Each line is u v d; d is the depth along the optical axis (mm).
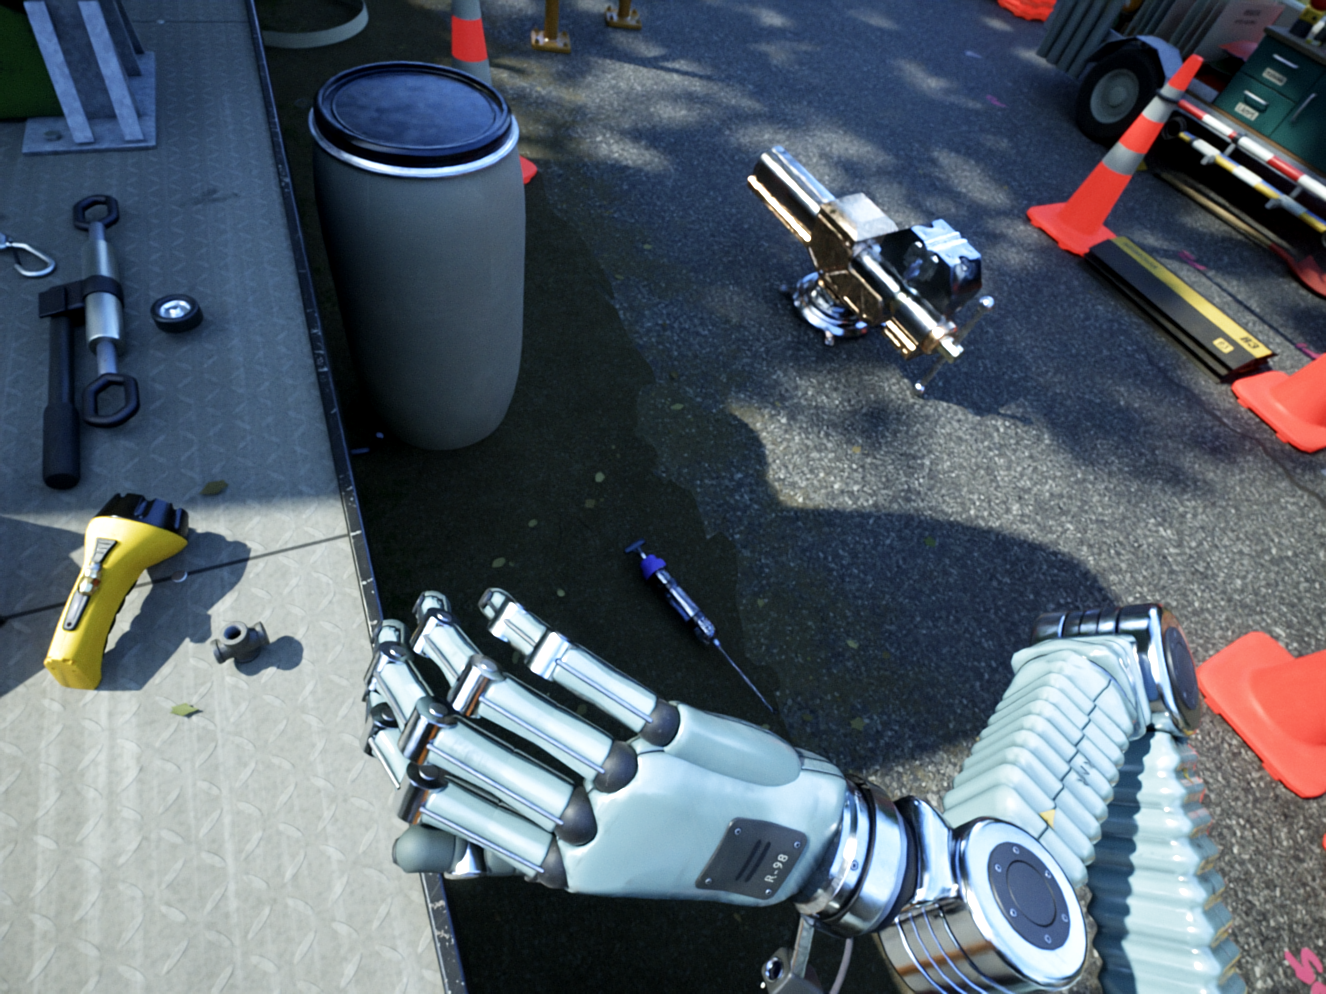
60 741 631
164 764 634
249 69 1424
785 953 343
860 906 271
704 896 271
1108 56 4354
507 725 245
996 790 337
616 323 2606
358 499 832
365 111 1450
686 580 1979
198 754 644
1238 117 3965
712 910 1485
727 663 1842
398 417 1958
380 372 1819
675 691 1773
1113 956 442
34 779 609
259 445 864
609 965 1395
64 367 855
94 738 637
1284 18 4894
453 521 1971
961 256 2299
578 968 1383
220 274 1039
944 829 297
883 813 288
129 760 631
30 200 1071
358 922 587
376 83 1531
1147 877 440
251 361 945
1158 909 432
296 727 673
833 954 1470
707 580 1989
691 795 250
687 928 1457
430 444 2071
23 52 1113
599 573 1946
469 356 1795
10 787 602
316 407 916
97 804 606
